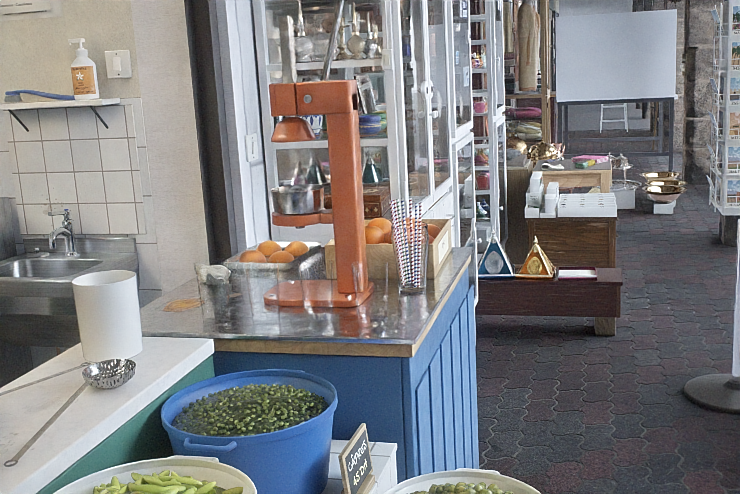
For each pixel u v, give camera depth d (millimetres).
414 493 1508
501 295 4380
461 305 2258
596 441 3188
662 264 5708
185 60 2530
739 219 3375
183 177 2613
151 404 1467
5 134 2729
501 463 3059
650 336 4309
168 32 2524
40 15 2611
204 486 1169
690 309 4712
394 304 1869
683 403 3483
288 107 1850
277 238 2777
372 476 1491
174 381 1545
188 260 2670
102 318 1566
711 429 3236
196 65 2509
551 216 5129
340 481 1513
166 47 2535
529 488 1498
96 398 1419
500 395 3673
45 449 1234
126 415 1388
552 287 4306
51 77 2649
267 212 2774
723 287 5104
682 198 8107
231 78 2507
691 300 4881
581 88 9890
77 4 2575
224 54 2496
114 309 1569
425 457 1774
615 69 9753
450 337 2102
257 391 1519
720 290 5038
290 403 1467
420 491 1553
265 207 2758
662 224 6994
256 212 2685
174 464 1274
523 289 4345
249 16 2630
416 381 1715
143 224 2672
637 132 14581
